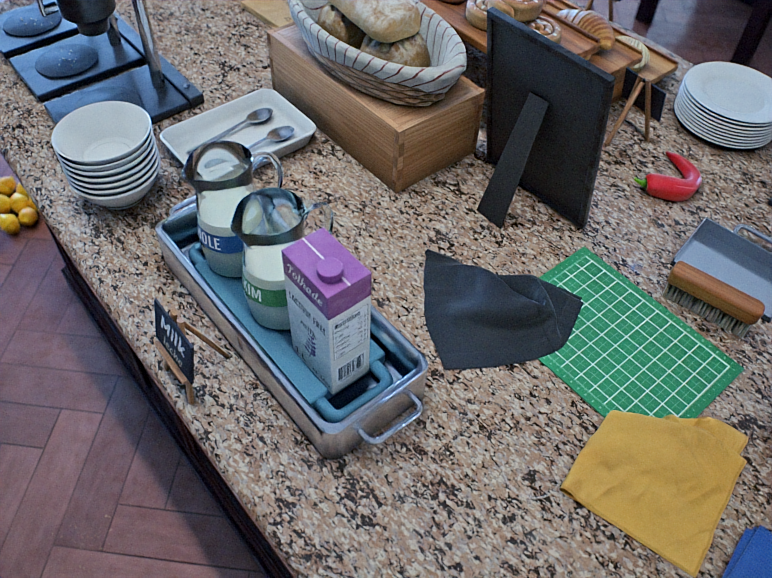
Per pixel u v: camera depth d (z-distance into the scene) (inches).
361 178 46.76
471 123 46.52
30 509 67.31
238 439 33.90
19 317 82.64
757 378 37.27
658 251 43.31
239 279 38.84
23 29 56.69
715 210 46.03
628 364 37.48
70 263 74.88
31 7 59.38
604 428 34.48
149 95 51.15
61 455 71.25
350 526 31.27
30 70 52.96
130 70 54.35
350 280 29.01
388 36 41.87
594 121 37.06
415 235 43.44
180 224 40.14
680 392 36.41
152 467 70.86
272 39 49.03
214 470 60.90
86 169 39.59
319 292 28.80
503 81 41.43
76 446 72.00
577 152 39.92
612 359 37.66
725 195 47.08
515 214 45.01
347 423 31.46
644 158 49.34
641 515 31.79
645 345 38.36
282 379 32.81
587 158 39.52
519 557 30.60
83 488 69.02
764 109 49.65
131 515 67.45
